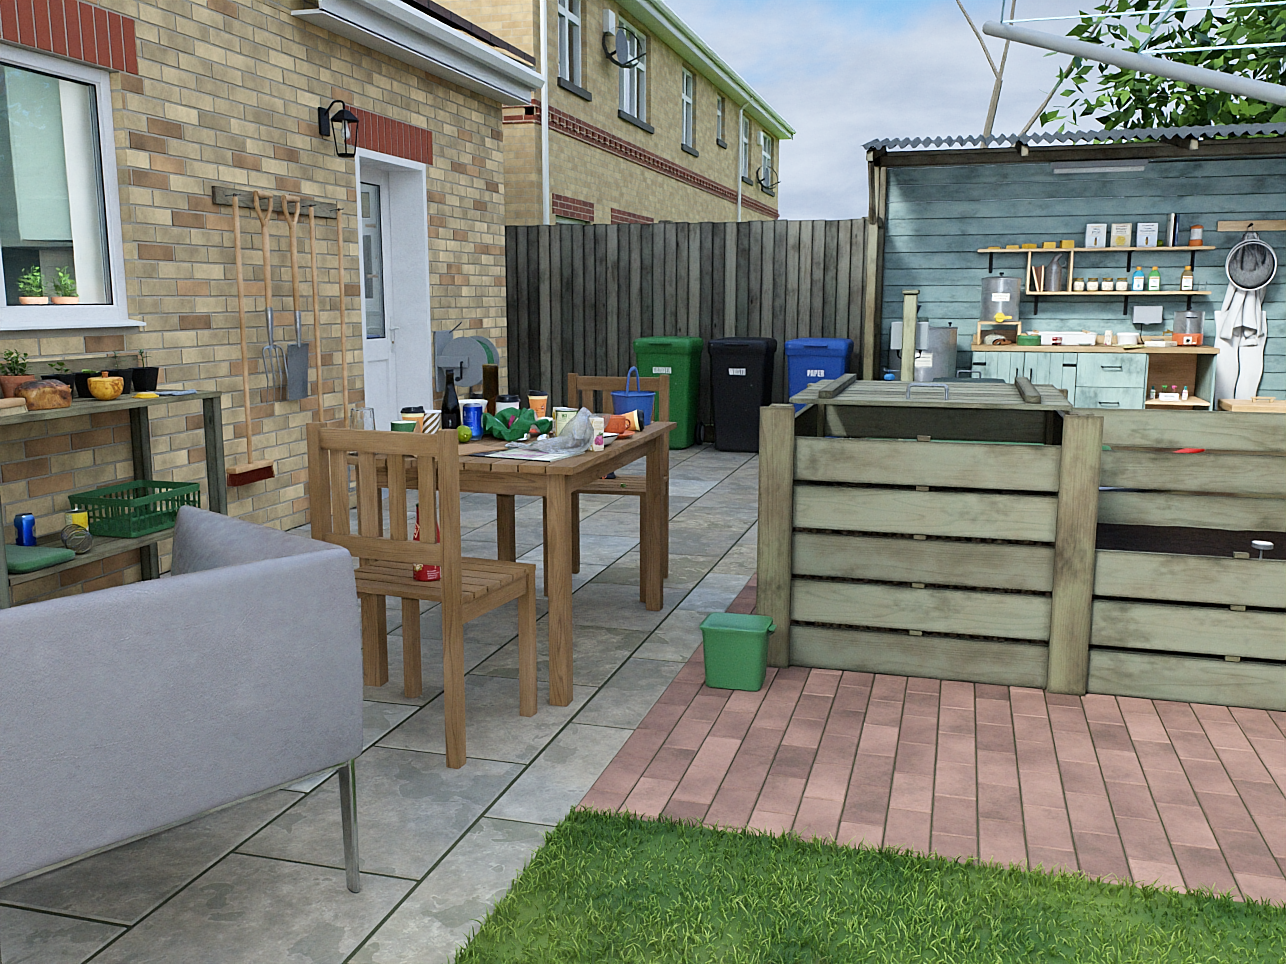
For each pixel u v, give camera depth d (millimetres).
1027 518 3420
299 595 2098
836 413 4480
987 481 3435
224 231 5234
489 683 3533
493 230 8173
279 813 2657
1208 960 2050
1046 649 3465
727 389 8646
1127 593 3375
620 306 9366
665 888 2306
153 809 1935
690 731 3145
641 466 8031
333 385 6194
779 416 3550
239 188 5321
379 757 2968
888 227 8602
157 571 4811
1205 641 3336
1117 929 2168
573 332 9517
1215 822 2615
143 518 4271
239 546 2314
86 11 4373
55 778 1805
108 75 4562
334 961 2063
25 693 1760
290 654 2092
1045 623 3454
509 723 3204
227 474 5253
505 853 2457
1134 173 8082
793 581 3651
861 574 3586
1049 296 8365
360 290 6417
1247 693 3327
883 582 3603
